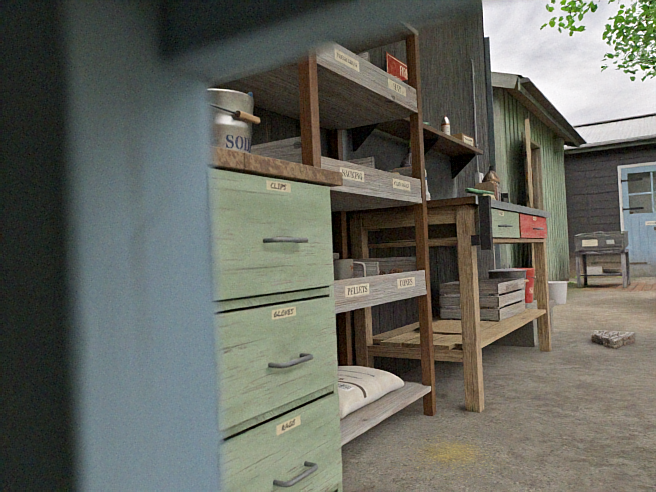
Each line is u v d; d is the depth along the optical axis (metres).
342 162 1.640
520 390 2.451
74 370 0.130
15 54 0.143
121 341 0.140
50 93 0.134
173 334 0.155
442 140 3.095
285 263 1.176
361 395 1.795
